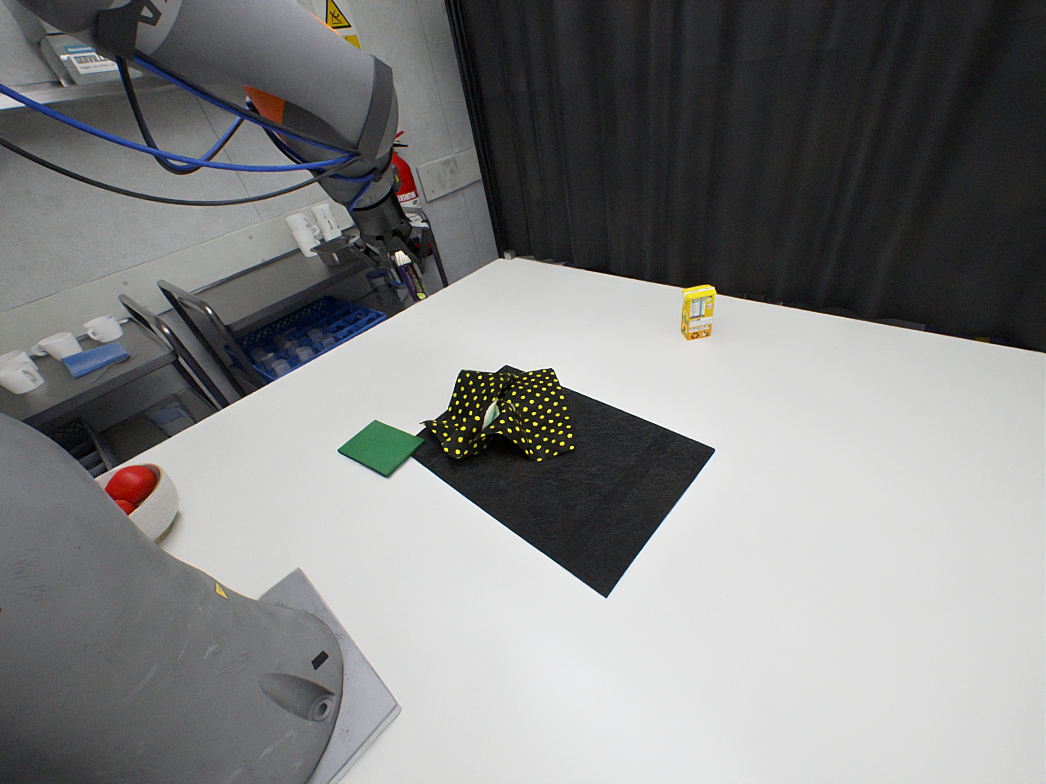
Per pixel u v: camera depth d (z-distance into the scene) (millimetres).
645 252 1140
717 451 677
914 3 632
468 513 661
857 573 504
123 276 1562
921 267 797
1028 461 580
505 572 576
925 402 687
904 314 853
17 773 272
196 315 1776
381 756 441
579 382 873
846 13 681
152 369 1225
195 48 354
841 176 804
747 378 800
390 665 508
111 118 1445
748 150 861
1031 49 594
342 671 492
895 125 721
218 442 913
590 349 960
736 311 984
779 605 490
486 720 450
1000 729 385
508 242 1462
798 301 1057
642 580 537
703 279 1096
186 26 340
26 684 241
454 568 592
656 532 585
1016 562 487
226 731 369
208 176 1678
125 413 1695
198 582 370
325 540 666
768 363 823
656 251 1125
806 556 528
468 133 2525
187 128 1593
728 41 797
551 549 587
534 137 1204
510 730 440
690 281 1120
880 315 870
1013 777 362
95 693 278
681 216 1022
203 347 1827
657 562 552
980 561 494
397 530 658
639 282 1178
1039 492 545
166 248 1644
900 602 474
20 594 230
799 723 409
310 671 454
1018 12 586
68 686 261
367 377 1021
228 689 373
